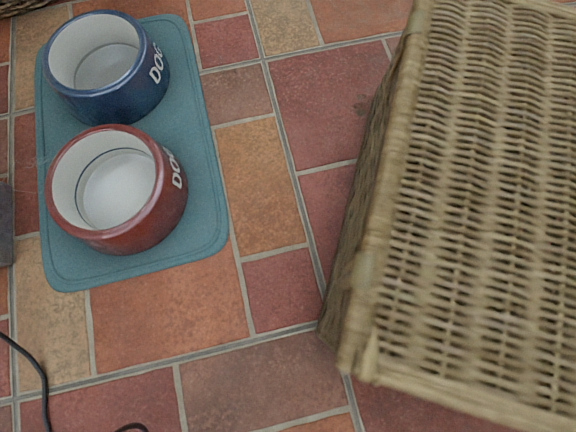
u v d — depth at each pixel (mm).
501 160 259
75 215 419
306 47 539
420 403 398
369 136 428
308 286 435
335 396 400
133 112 481
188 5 564
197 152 484
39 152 484
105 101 446
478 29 301
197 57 534
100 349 413
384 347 220
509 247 238
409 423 392
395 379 214
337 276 379
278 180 475
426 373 216
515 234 242
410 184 251
